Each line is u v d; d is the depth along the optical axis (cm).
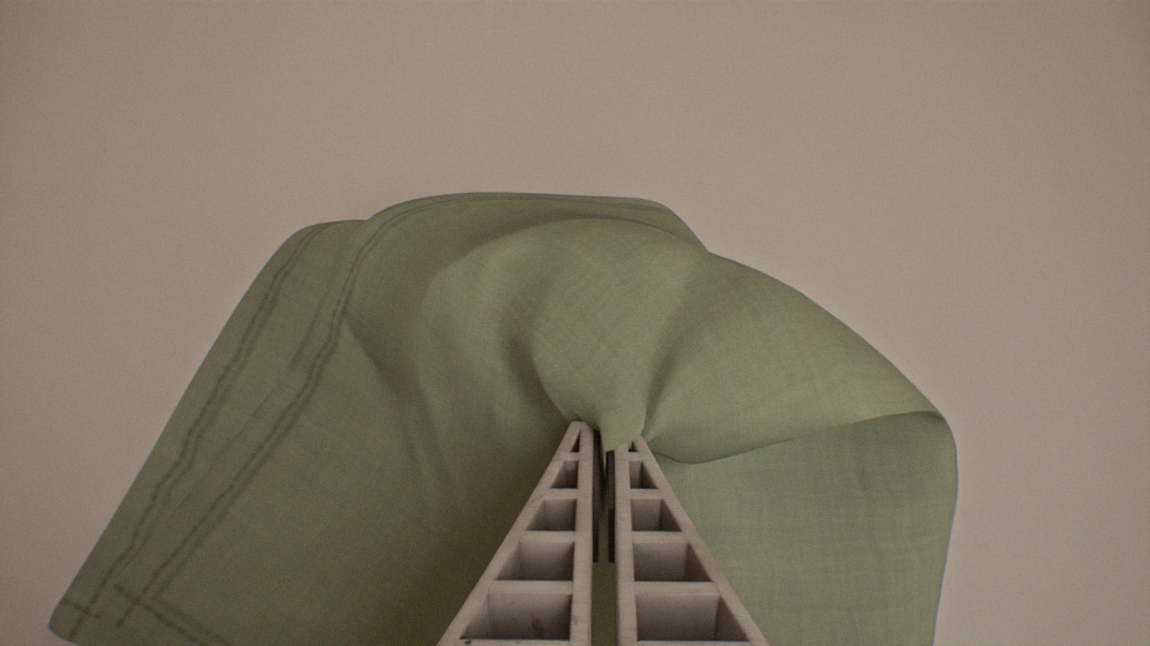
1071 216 27.2
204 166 24.0
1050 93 29.4
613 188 25.4
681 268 16.3
